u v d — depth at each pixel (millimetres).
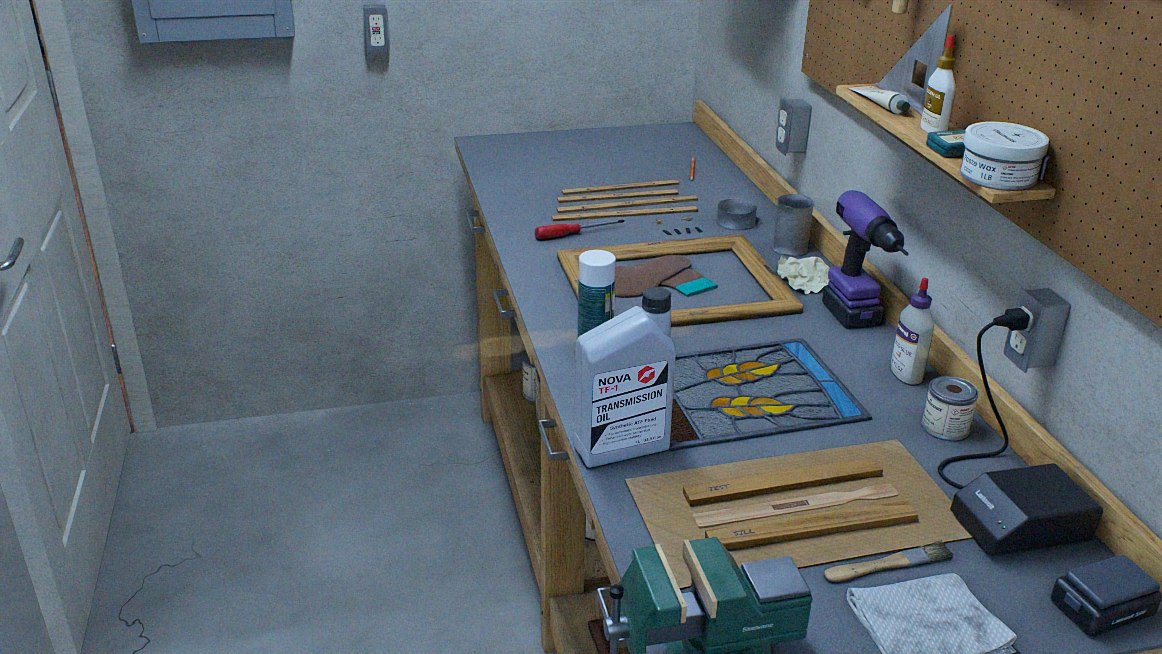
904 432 1667
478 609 2524
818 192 2285
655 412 1565
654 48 2921
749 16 2559
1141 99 1313
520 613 2515
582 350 1495
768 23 2453
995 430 1672
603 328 1501
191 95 2695
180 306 2965
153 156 2747
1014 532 1394
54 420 2365
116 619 2475
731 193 2494
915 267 1924
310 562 2652
